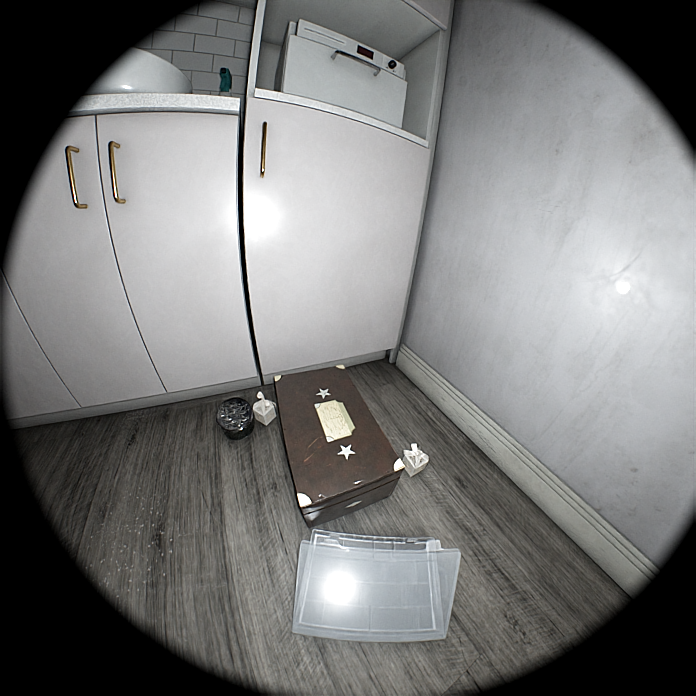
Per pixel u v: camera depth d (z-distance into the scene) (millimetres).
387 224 649
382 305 802
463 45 372
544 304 431
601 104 205
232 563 288
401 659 183
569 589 245
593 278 326
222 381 616
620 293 284
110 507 279
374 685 146
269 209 468
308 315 671
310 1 290
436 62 428
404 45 460
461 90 445
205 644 154
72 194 202
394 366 1003
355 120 445
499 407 574
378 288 756
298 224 523
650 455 235
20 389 249
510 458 527
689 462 172
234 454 514
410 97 562
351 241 621
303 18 350
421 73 488
